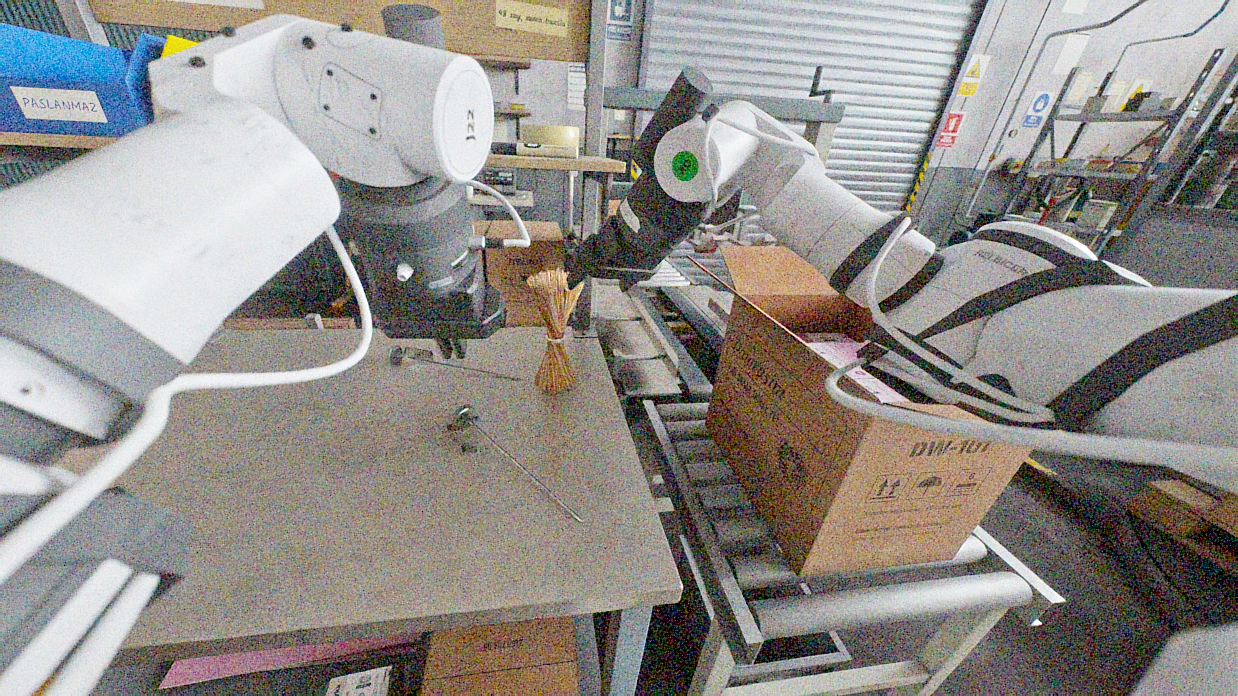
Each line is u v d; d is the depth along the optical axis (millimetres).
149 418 122
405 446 601
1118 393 194
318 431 621
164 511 118
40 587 89
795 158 368
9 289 106
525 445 617
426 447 602
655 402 1370
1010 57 3303
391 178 235
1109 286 236
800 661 916
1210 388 163
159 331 136
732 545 730
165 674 835
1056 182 3211
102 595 97
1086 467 1757
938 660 818
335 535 464
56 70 570
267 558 436
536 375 778
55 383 115
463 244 302
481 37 719
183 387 139
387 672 807
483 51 729
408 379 764
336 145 229
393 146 217
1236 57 2183
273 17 215
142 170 137
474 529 481
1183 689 61
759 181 413
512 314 1628
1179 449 94
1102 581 1348
